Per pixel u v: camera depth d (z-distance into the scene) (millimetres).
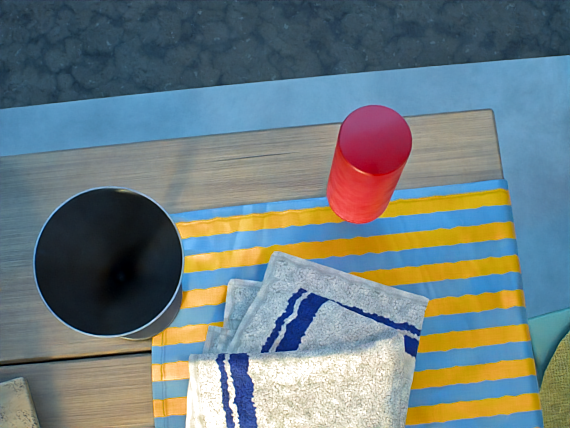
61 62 1908
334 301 1056
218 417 1016
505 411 1045
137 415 1043
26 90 1897
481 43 1922
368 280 1063
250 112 1891
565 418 1345
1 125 1883
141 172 1088
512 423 1043
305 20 1926
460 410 1045
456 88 1903
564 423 1343
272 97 1896
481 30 1926
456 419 1044
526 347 1058
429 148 1096
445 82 1905
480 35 1924
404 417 1035
